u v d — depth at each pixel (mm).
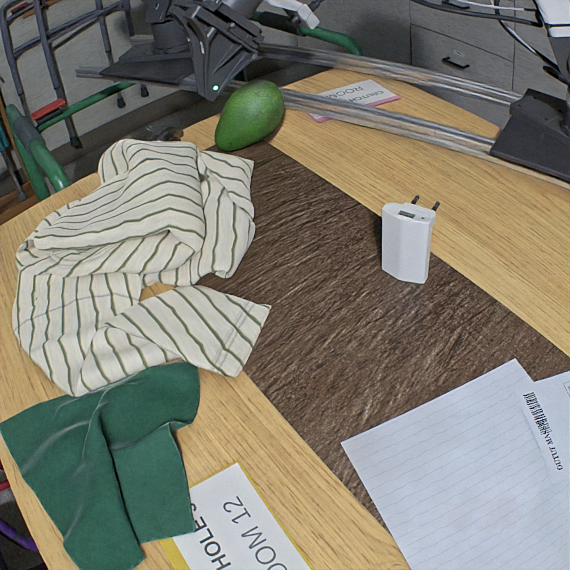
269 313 446
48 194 1084
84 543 313
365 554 304
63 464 364
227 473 352
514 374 376
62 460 364
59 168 674
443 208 515
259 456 360
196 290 455
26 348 441
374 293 448
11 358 446
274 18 975
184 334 418
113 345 425
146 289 485
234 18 524
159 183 468
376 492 330
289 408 383
